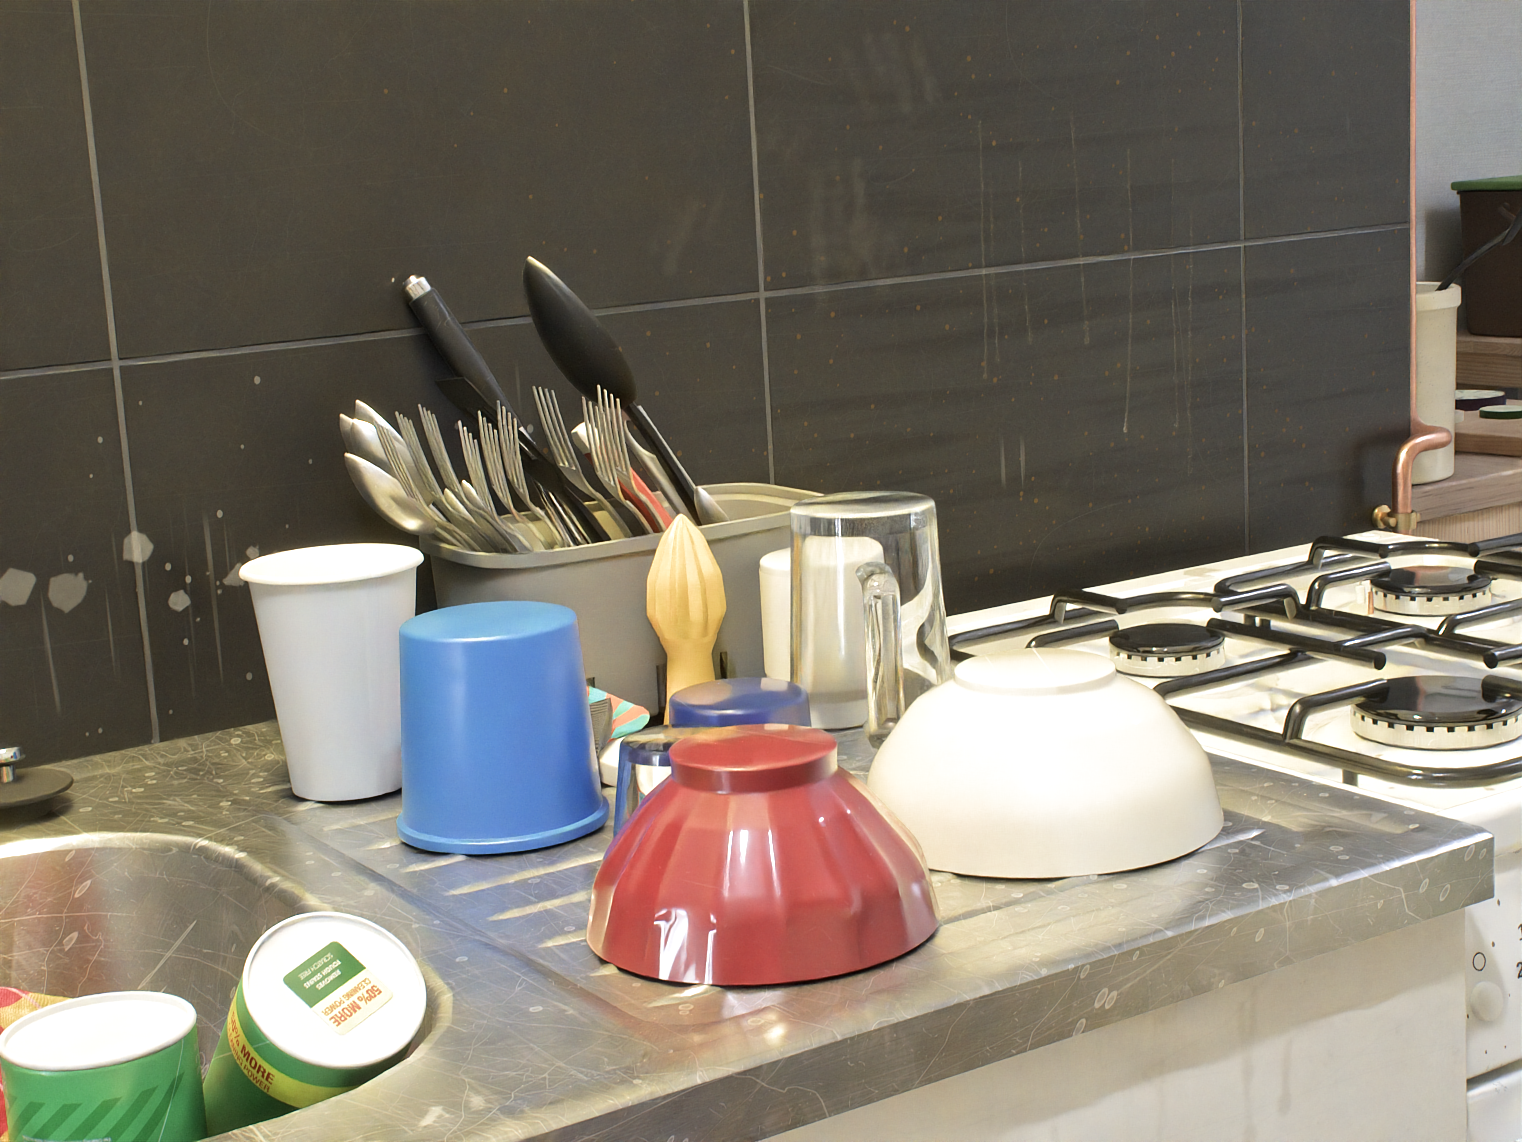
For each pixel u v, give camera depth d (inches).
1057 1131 36.18
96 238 48.72
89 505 49.35
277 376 51.23
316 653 45.45
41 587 49.03
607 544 49.05
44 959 44.63
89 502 49.34
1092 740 40.13
